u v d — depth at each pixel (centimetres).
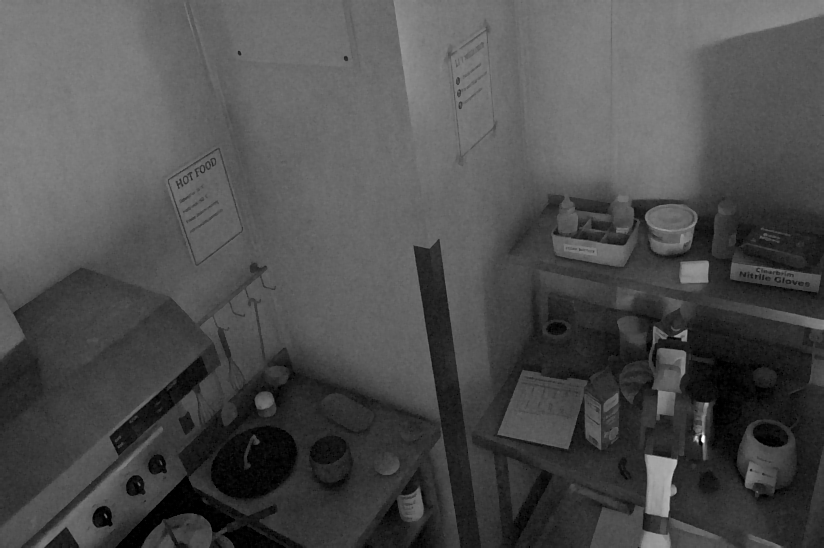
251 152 208.3
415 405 224.8
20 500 127.9
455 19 177.3
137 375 147.7
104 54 173.3
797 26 168.1
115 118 178.8
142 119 185.3
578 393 220.8
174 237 200.6
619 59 195.7
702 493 185.4
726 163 193.4
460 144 190.5
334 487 206.6
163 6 184.5
